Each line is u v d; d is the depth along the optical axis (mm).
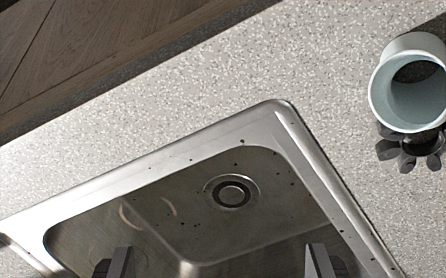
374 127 637
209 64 596
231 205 969
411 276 796
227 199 957
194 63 596
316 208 964
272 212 975
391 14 551
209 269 1063
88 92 652
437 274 790
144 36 795
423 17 551
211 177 931
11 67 1043
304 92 612
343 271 231
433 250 760
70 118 650
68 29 1014
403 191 696
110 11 955
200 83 612
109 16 939
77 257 844
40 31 1105
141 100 630
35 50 1035
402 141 617
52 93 836
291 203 960
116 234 935
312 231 992
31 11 1259
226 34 573
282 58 587
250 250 1037
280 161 902
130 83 616
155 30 788
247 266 1020
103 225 915
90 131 661
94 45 881
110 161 689
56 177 710
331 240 959
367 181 688
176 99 626
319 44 575
